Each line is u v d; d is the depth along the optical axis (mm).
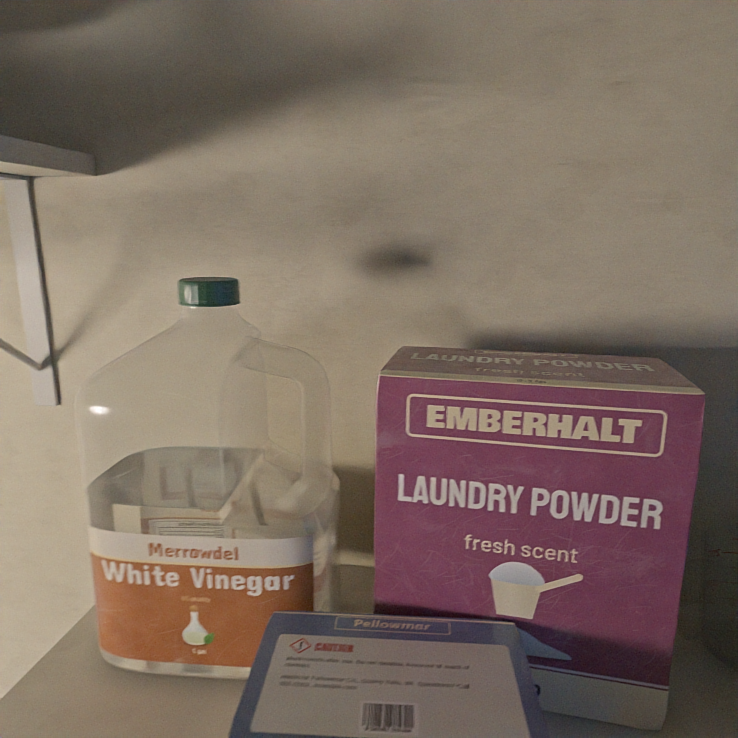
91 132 519
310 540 405
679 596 366
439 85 464
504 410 362
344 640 371
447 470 380
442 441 376
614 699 391
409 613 410
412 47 461
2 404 599
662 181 454
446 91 464
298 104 485
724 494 502
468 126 468
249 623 413
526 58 450
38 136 528
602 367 399
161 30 489
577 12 438
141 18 490
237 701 411
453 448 376
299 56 476
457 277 496
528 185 470
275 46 478
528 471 368
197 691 420
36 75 515
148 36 492
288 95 485
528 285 488
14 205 541
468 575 393
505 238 482
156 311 548
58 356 576
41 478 613
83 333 566
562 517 370
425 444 379
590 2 435
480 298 497
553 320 491
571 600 381
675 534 358
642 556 365
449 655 359
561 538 373
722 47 429
